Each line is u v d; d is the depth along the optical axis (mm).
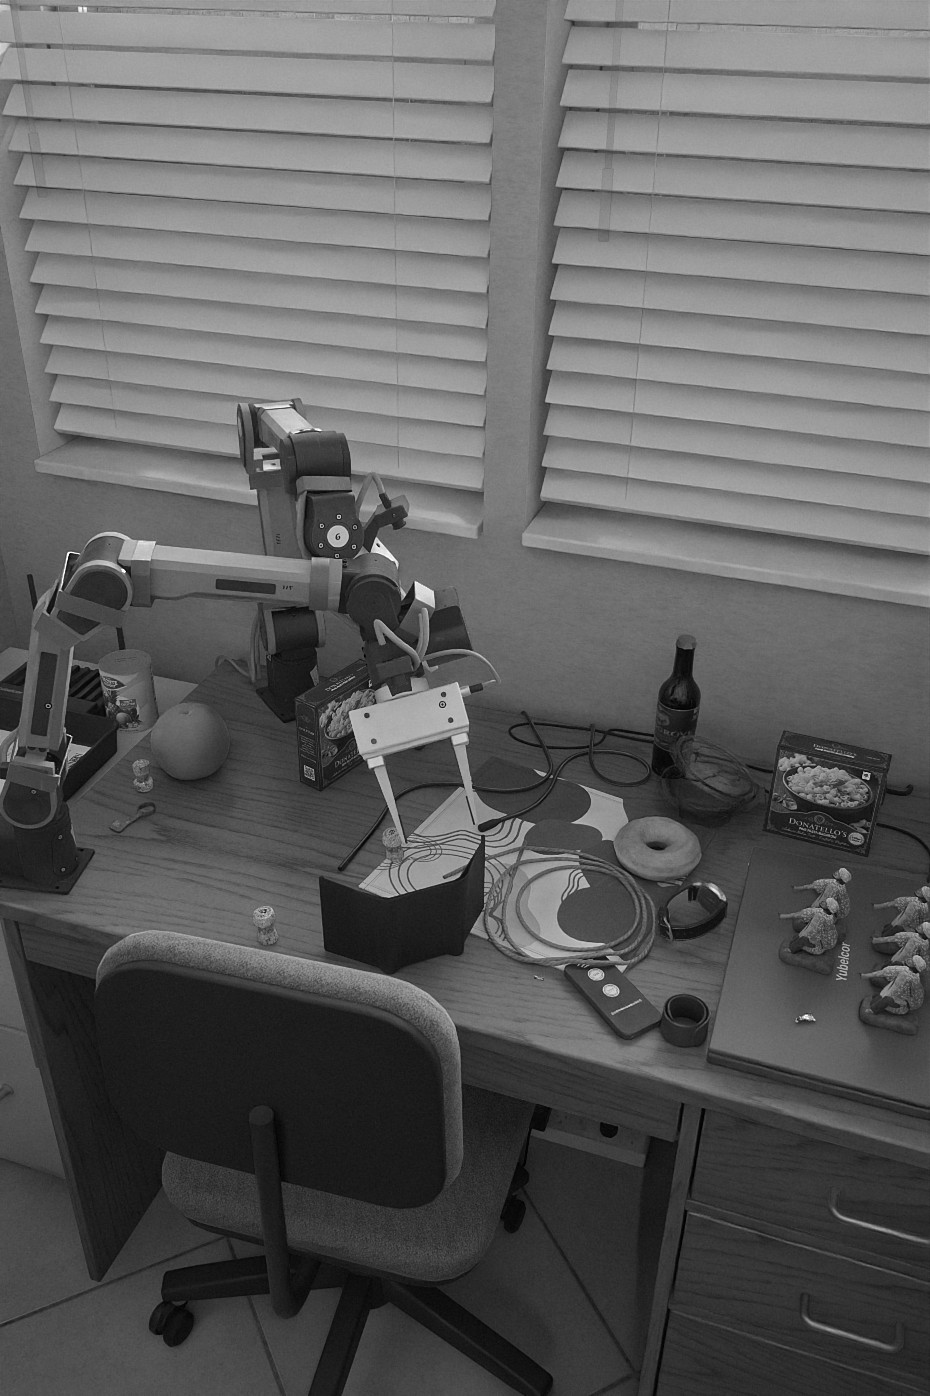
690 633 1654
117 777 1605
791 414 1507
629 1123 1249
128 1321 1742
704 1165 1243
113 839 1492
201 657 1963
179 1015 1128
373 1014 1061
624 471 1605
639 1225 1887
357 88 1477
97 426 1851
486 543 1689
